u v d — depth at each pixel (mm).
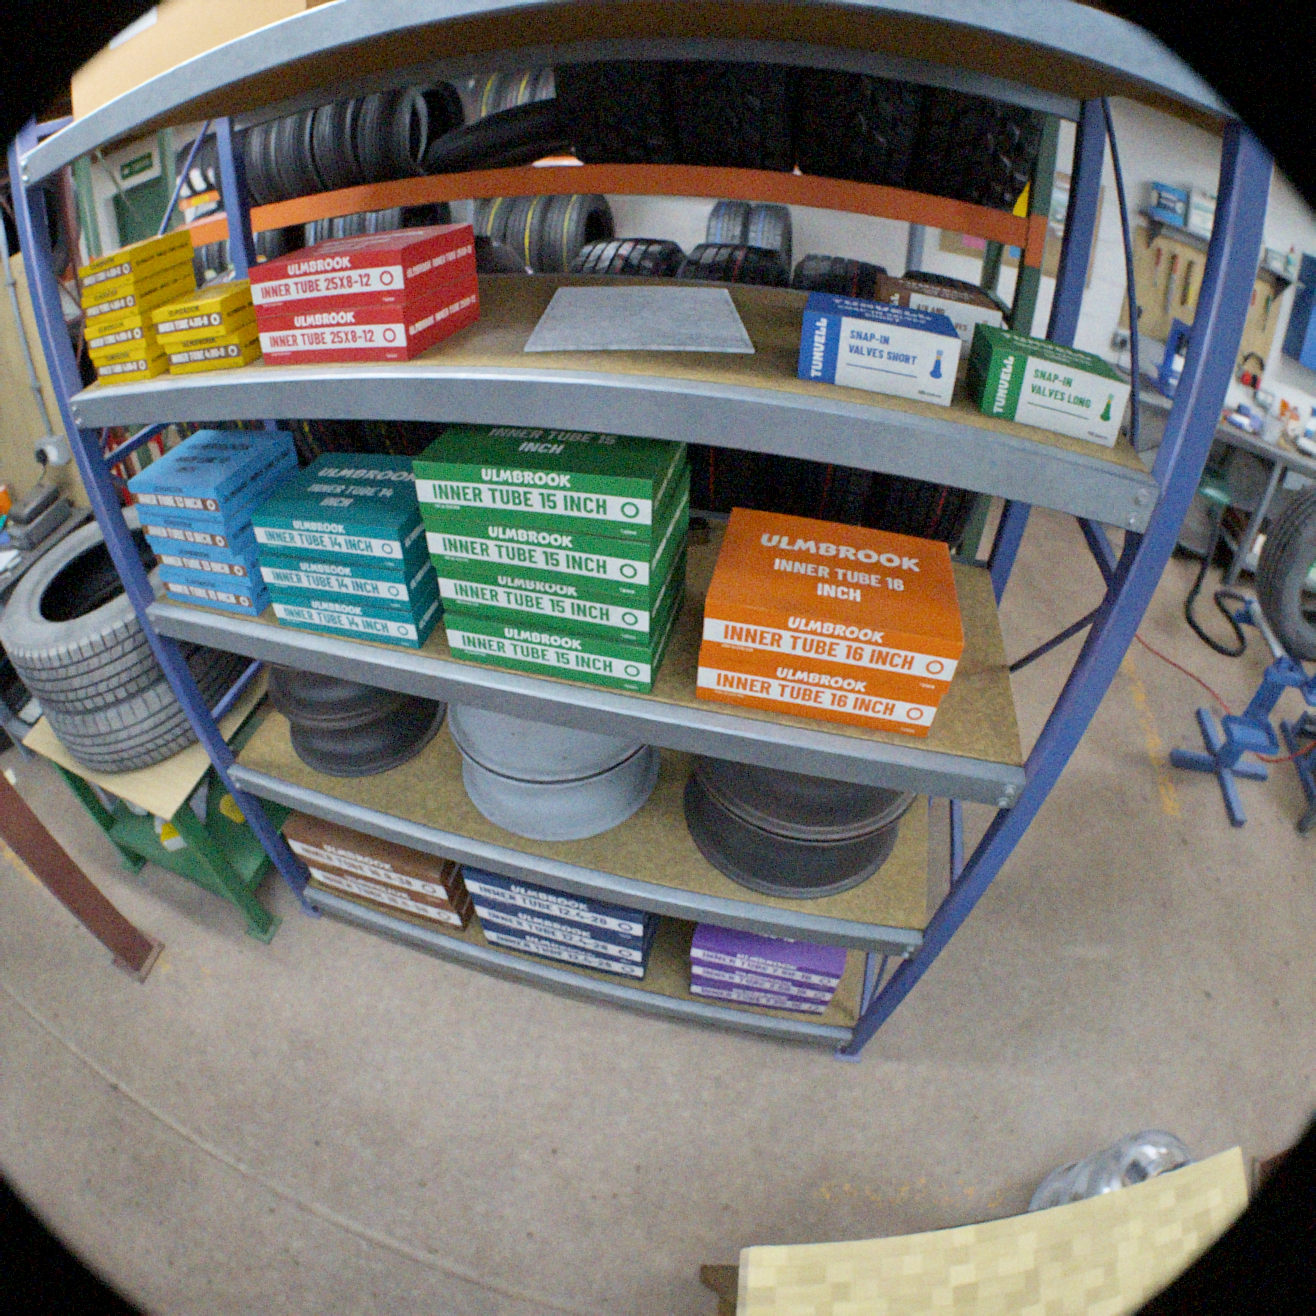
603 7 529
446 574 896
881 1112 1391
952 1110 1370
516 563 841
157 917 1716
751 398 604
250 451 980
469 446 801
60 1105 1202
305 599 982
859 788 1033
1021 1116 1326
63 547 1393
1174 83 288
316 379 694
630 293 897
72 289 4287
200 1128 1270
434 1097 1430
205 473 934
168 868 1672
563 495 765
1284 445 2455
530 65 786
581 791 1247
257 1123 1314
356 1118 1367
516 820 1285
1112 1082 1342
